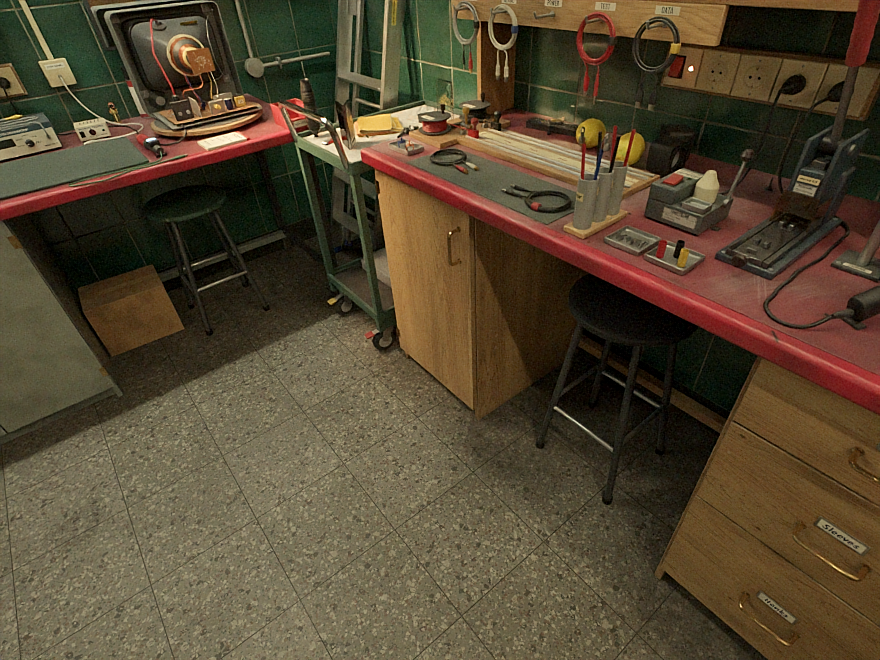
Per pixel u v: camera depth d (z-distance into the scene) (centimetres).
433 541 138.7
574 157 125.9
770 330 72.8
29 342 161.0
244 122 180.6
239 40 215.2
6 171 157.2
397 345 205.5
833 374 66.6
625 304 120.9
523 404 176.6
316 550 138.5
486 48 150.6
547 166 122.3
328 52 238.1
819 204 87.4
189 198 198.8
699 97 121.1
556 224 101.9
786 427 79.0
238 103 183.7
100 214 213.4
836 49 97.3
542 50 150.6
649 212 100.5
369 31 215.8
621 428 129.3
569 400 176.9
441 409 176.8
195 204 193.6
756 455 85.7
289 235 256.1
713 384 153.9
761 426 82.5
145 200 221.6
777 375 76.4
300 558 136.9
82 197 149.0
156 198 200.2
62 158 164.7
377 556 136.2
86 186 148.3
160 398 188.6
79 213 208.5
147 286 206.6
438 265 143.3
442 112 146.9
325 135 177.3
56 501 155.4
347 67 221.5
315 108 170.6
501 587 128.1
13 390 164.7
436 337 164.8
